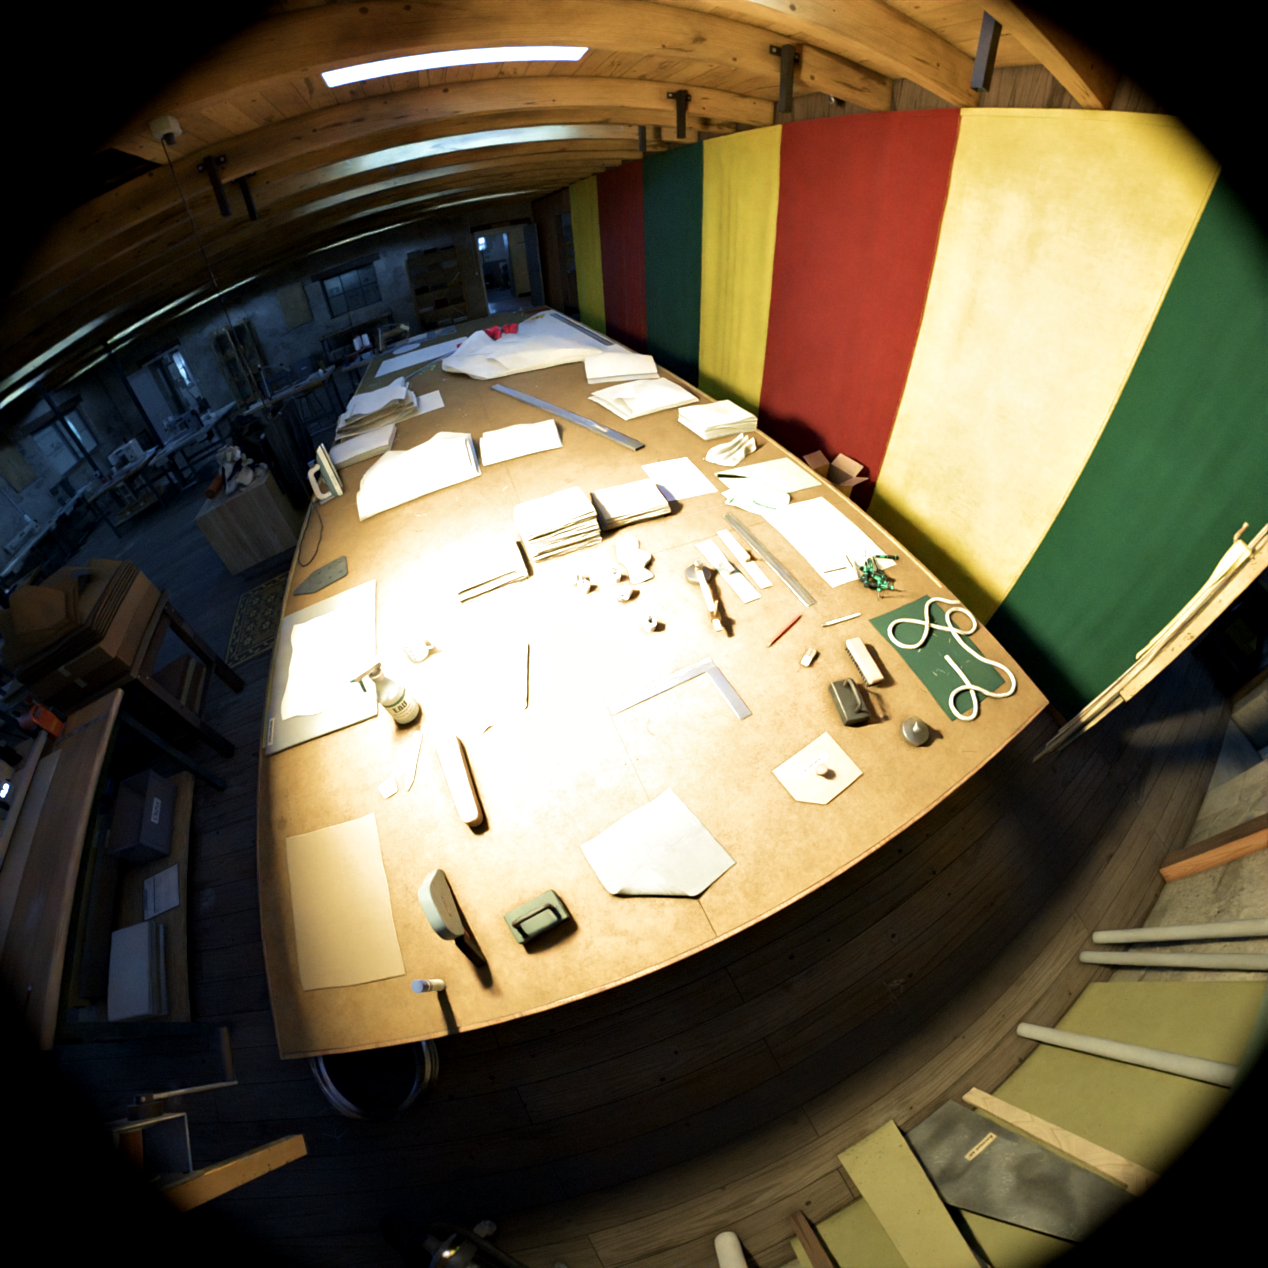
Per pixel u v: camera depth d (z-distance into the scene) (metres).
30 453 2.949
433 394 2.688
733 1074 1.078
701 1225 0.693
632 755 1.033
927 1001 1.155
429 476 1.742
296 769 0.982
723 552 1.473
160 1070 0.730
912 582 1.382
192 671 1.696
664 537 1.526
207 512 2.221
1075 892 1.290
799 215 2.044
